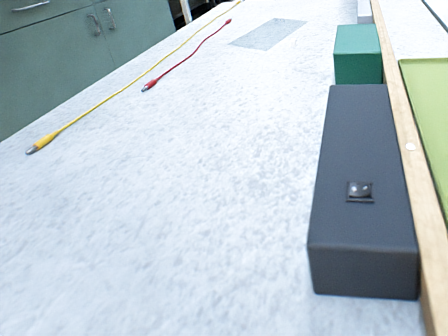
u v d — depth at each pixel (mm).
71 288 193
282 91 401
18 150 327
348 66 385
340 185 200
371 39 414
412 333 159
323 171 212
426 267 158
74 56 1400
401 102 298
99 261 208
